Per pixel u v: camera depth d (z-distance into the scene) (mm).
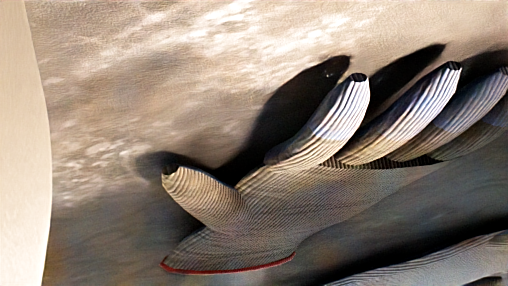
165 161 560
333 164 561
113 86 479
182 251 648
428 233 762
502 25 509
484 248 767
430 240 777
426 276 778
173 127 528
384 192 622
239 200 587
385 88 541
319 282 808
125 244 652
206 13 443
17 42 68
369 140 542
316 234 712
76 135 513
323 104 510
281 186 579
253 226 614
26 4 410
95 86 476
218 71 488
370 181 589
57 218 595
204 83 495
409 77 536
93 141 522
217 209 579
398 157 573
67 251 641
